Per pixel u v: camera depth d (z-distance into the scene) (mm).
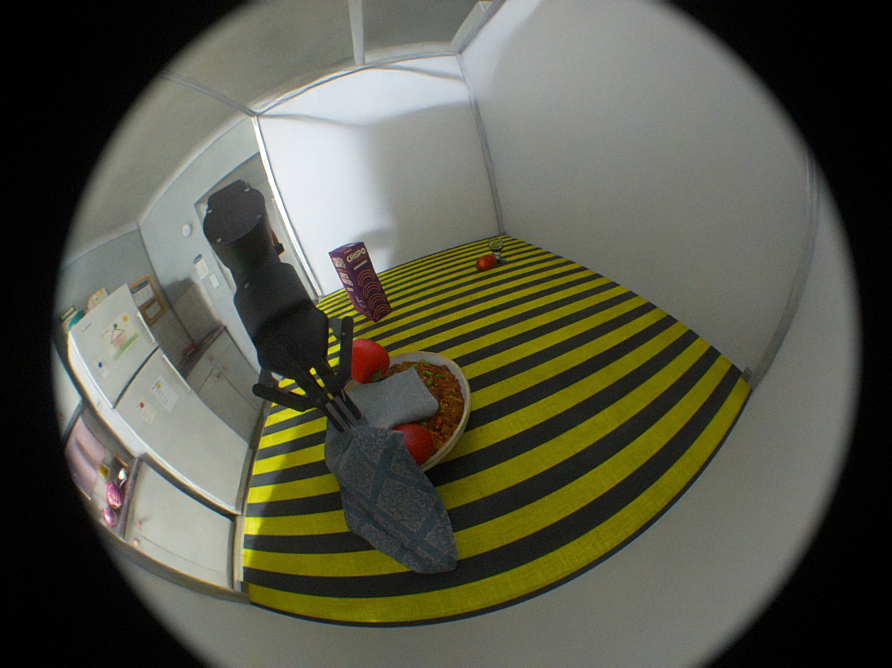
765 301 133
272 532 204
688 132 131
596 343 370
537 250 780
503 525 200
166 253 841
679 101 99
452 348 451
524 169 645
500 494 229
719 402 199
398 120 626
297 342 184
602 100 237
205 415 962
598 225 481
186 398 824
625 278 470
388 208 845
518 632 61
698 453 170
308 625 85
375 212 838
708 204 181
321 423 369
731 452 102
